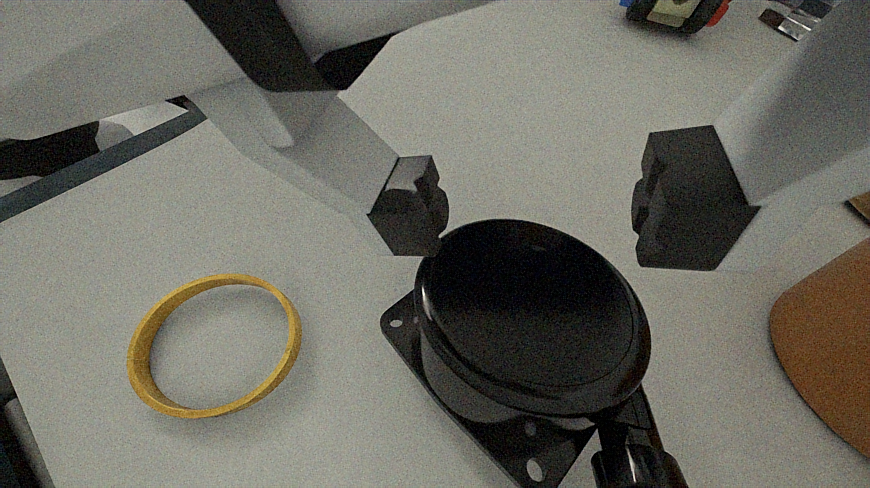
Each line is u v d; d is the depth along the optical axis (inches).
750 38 13.02
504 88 9.98
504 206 7.30
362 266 6.28
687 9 11.42
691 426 4.98
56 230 6.40
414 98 9.44
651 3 11.90
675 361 5.53
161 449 4.51
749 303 6.24
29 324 5.38
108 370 5.04
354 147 2.37
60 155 11.90
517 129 8.87
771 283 6.52
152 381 4.94
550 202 7.44
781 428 5.03
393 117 8.78
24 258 6.04
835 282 4.83
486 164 8.03
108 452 4.46
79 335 5.32
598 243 6.87
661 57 11.66
